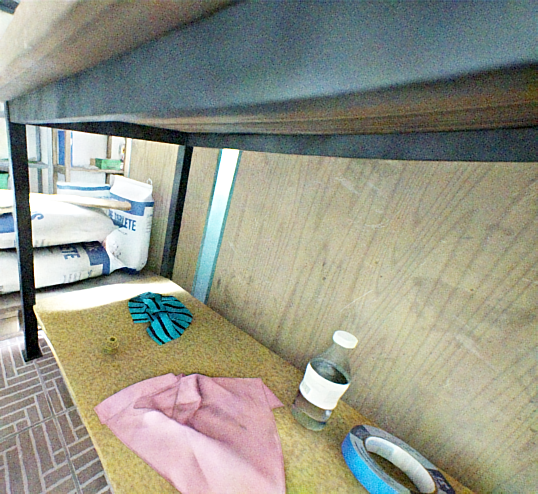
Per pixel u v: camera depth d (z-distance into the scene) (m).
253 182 0.849
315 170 0.699
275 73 0.114
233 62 0.130
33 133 2.628
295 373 0.686
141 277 1.252
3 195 0.935
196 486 0.431
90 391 0.572
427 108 0.309
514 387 0.506
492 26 0.073
